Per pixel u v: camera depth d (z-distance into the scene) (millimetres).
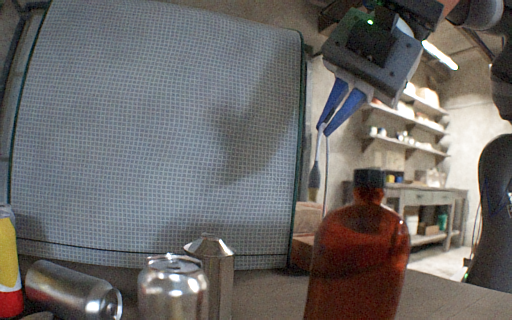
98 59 462
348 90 324
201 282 222
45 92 423
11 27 1558
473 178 2966
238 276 527
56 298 227
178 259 256
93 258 456
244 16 2388
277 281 512
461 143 3203
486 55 2423
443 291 402
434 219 3410
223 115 552
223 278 322
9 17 1535
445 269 2085
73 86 448
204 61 543
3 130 1638
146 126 501
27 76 401
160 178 516
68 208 444
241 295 431
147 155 504
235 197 561
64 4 423
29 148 408
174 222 522
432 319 303
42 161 419
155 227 507
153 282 206
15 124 390
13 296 201
